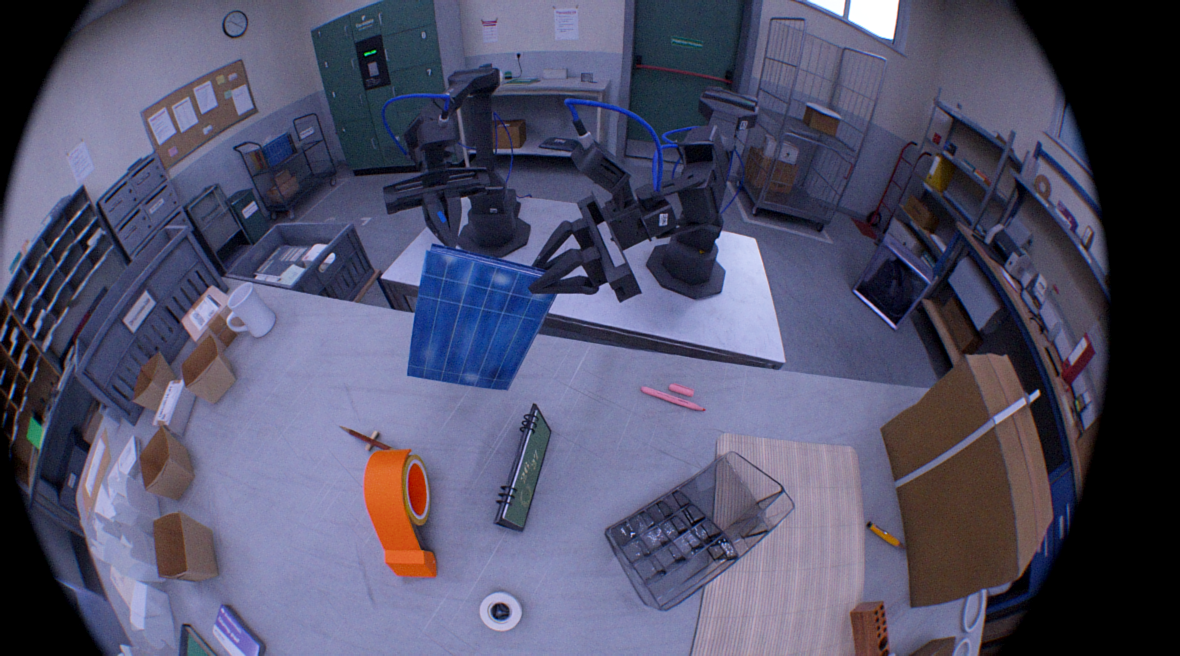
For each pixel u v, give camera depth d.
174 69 0.978
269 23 1.727
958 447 0.222
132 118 0.778
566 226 0.358
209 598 0.222
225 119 1.802
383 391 0.551
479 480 0.450
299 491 0.410
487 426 0.510
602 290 0.747
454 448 0.483
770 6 1.524
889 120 1.716
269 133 2.422
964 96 0.786
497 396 0.547
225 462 0.417
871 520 0.326
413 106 2.508
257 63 1.870
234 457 0.429
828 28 1.426
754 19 1.664
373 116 2.621
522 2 2.035
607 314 0.698
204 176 1.802
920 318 1.603
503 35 2.299
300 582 0.307
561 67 2.464
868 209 2.476
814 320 1.638
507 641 0.292
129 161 0.918
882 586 0.237
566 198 2.552
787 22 1.568
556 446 0.486
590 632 0.300
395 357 0.602
